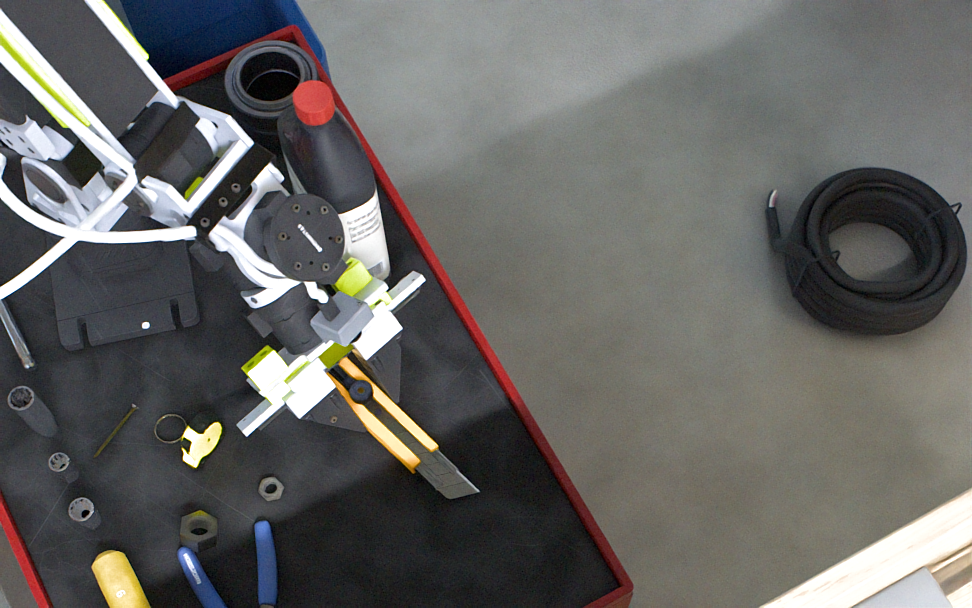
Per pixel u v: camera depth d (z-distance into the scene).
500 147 2.245
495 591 0.996
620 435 2.084
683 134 2.266
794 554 2.031
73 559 0.993
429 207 2.203
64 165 0.890
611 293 2.163
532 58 2.306
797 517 2.051
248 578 0.993
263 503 1.012
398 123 2.253
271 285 0.870
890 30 2.353
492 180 2.224
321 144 0.899
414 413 1.040
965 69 2.332
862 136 2.278
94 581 0.988
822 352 2.143
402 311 1.068
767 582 2.015
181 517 1.006
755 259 2.193
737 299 2.168
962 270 2.088
